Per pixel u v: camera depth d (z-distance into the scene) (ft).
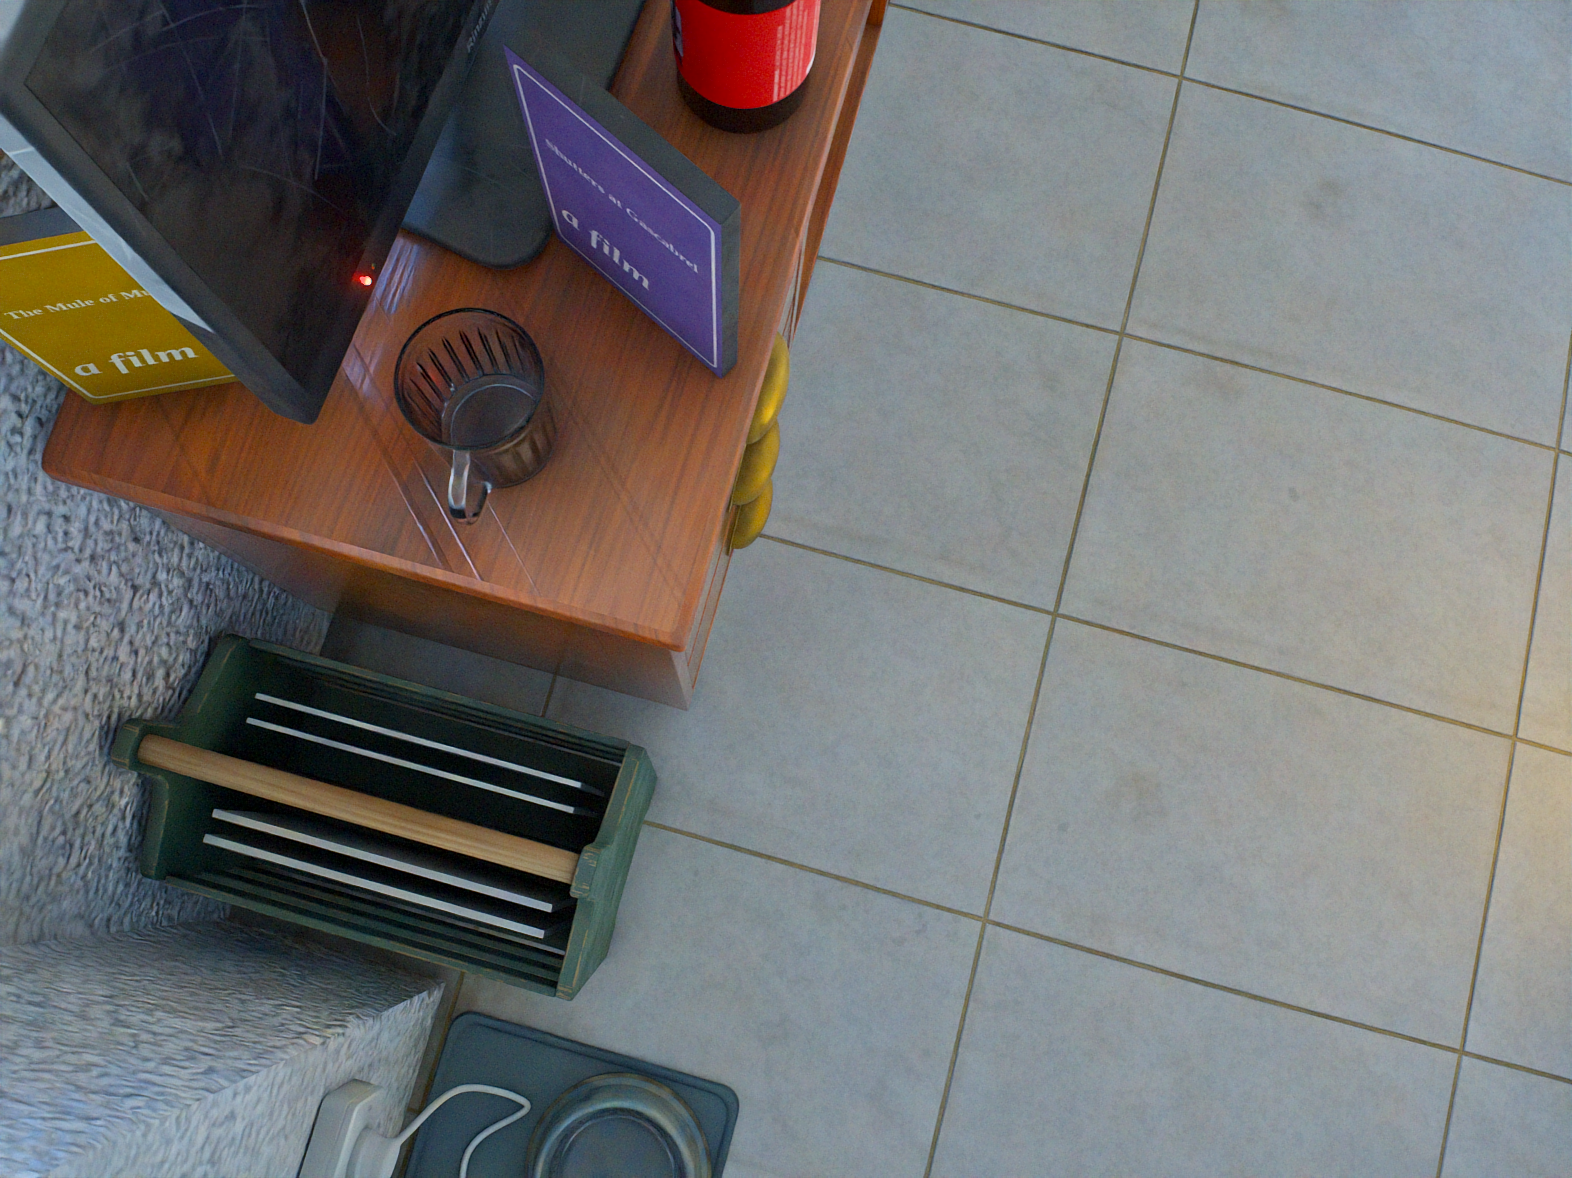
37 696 2.798
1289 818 4.343
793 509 4.549
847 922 4.271
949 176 4.803
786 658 4.444
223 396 2.513
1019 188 4.794
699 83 2.486
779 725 4.398
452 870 3.651
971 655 4.449
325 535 2.460
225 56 1.626
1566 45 4.929
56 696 2.877
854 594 4.490
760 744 4.385
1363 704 4.420
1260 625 4.474
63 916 3.172
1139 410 4.627
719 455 2.495
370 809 3.098
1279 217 4.776
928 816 4.340
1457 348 4.678
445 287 2.560
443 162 2.562
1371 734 4.400
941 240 4.753
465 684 4.422
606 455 2.494
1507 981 4.239
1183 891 4.295
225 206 1.750
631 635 2.446
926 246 4.748
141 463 2.486
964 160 4.816
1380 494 4.568
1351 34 4.931
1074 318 4.695
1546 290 4.726
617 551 2.456
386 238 2.303
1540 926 4.275
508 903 3.909
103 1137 1.923
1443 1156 4.134
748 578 4.499
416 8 2.105
